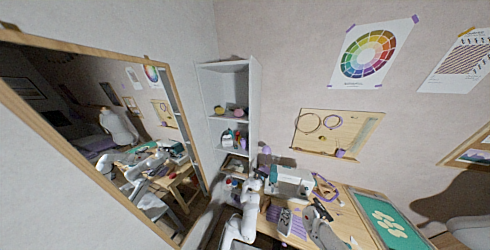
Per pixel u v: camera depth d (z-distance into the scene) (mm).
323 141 871
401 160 762
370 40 557
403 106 630
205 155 864
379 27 528
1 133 209
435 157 688
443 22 465
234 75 870
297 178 754
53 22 241
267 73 798
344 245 379
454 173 693
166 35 468
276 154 1102
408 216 943
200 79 667
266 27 677
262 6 638
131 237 444
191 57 607
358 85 654
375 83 624
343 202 807
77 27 269
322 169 1022
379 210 771
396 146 733
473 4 425
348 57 613
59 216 281
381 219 719
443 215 837
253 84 602
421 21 482
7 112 211
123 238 419
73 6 260
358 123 730
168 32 474
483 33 445
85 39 282
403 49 534
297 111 851
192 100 657
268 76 805
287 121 919
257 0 633
